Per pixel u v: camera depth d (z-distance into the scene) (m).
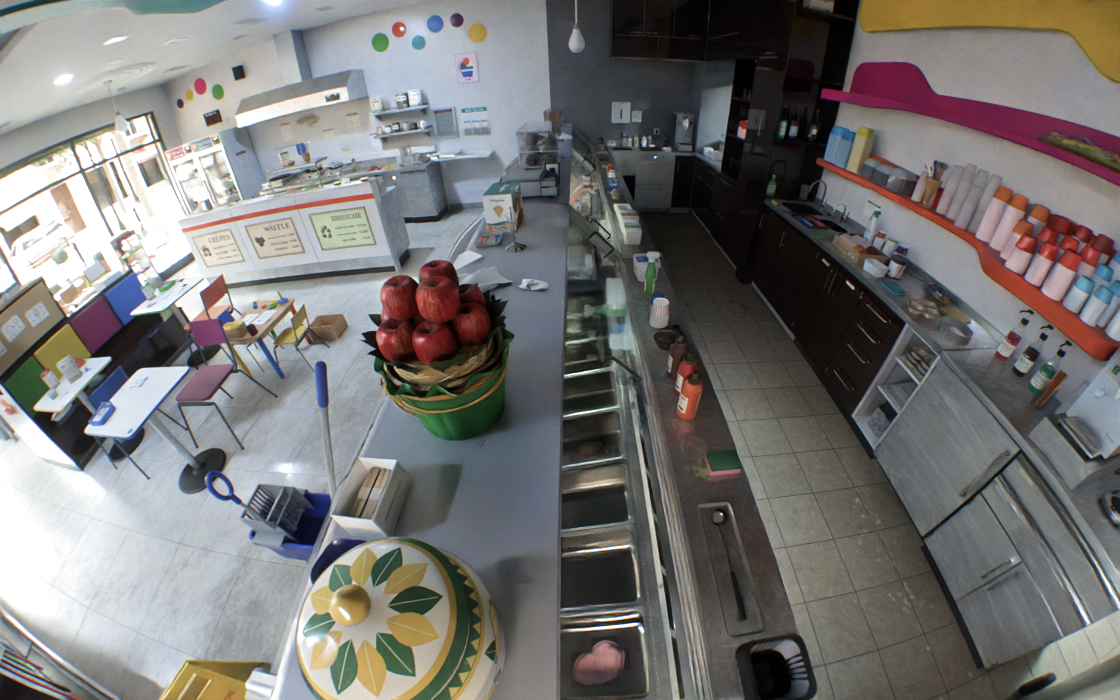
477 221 2.021
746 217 3.682
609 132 5.399
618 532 1.158
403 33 4.258
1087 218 1.028
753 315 3.471
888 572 1.618
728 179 4.050
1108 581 0.648
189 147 4.179
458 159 5.540
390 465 0.660
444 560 0.391
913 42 1.811
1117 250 0.905
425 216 5.565
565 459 1.536
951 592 1.373
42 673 0.583
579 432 1.596
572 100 5.073
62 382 1.669
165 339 2.877
